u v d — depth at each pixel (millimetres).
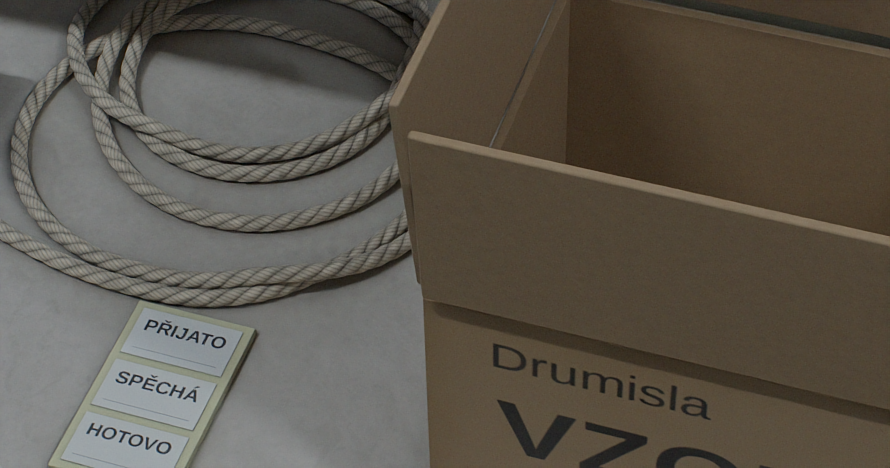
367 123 1000
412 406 903
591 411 769
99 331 933
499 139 806
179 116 1020
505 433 794
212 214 967
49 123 1019
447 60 738
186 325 928
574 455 790
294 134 1010
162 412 897
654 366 740
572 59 885
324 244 964
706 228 669
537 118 852
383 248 950
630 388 753
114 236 970
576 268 706
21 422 901
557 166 672
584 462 791
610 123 904
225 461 886
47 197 987
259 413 902
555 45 854
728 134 886
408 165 717
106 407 900
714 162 900
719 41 853
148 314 933
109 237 969
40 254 955
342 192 985
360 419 899
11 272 957
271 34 1050
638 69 877
